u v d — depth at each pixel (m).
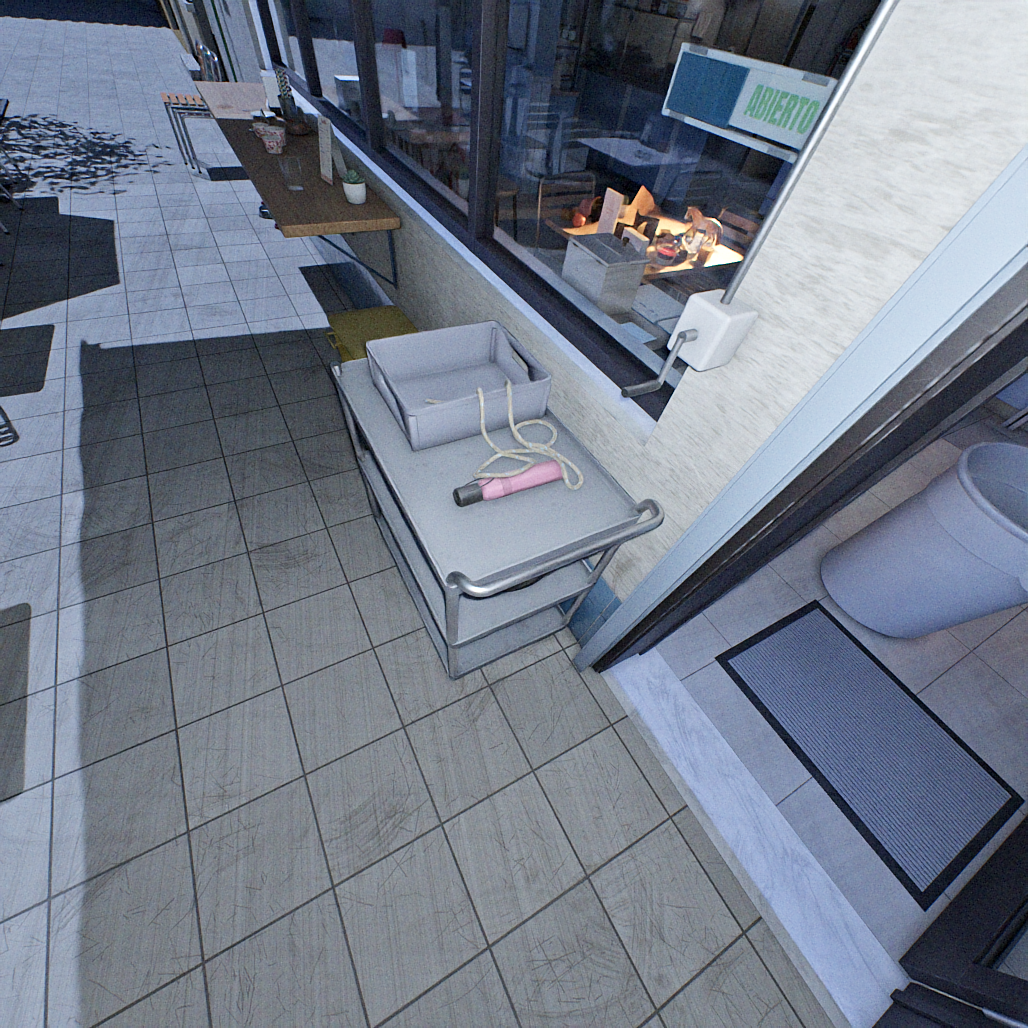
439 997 1.025
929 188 0.411
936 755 1.467
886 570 1.579
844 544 1.820
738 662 1.603
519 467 0.965
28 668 1.373
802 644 1.672
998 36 0.348
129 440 1.991
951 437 2.616
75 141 4.315
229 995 0.996
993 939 1.059
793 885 1.218
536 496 0.917
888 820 1.334
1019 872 1.193
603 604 1.305
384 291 2.150
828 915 1.185
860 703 1.552
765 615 1.742
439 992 1.030
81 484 1.819
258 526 1.774
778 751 1.431
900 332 0.421
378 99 1.666
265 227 3.511
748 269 0.547
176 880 1.106
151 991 0.989
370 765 1.299
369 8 1.467
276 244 3.343
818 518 0.805
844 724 1.501
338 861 1.158
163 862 1.124
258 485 1.903
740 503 0.660
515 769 1.328
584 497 0.928
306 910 1.095
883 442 0.536
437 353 1.097
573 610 1.349
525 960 1.076
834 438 0.549
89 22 8.381
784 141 0.600
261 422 2.143
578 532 0.869
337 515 1.844
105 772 1.228
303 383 2.356
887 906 1.209
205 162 4.291
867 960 1.136
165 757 1.263
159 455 1.953
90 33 7.729
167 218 3.443
